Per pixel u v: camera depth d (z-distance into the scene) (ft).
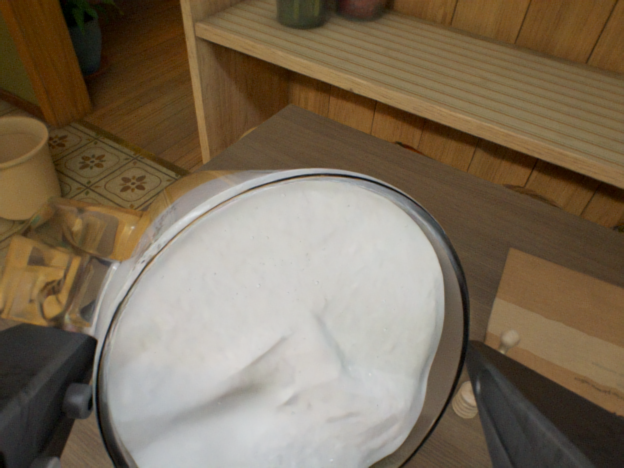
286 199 0.263
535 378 0.302
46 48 5.825
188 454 0.281
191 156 6.198
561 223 1.769
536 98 2.221
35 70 5.856
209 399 0.275
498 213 1.790
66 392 0.255
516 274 1.558
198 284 0.257
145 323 0.249
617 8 2.313
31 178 4.857
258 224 0.261
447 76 2.330
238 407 0.299
